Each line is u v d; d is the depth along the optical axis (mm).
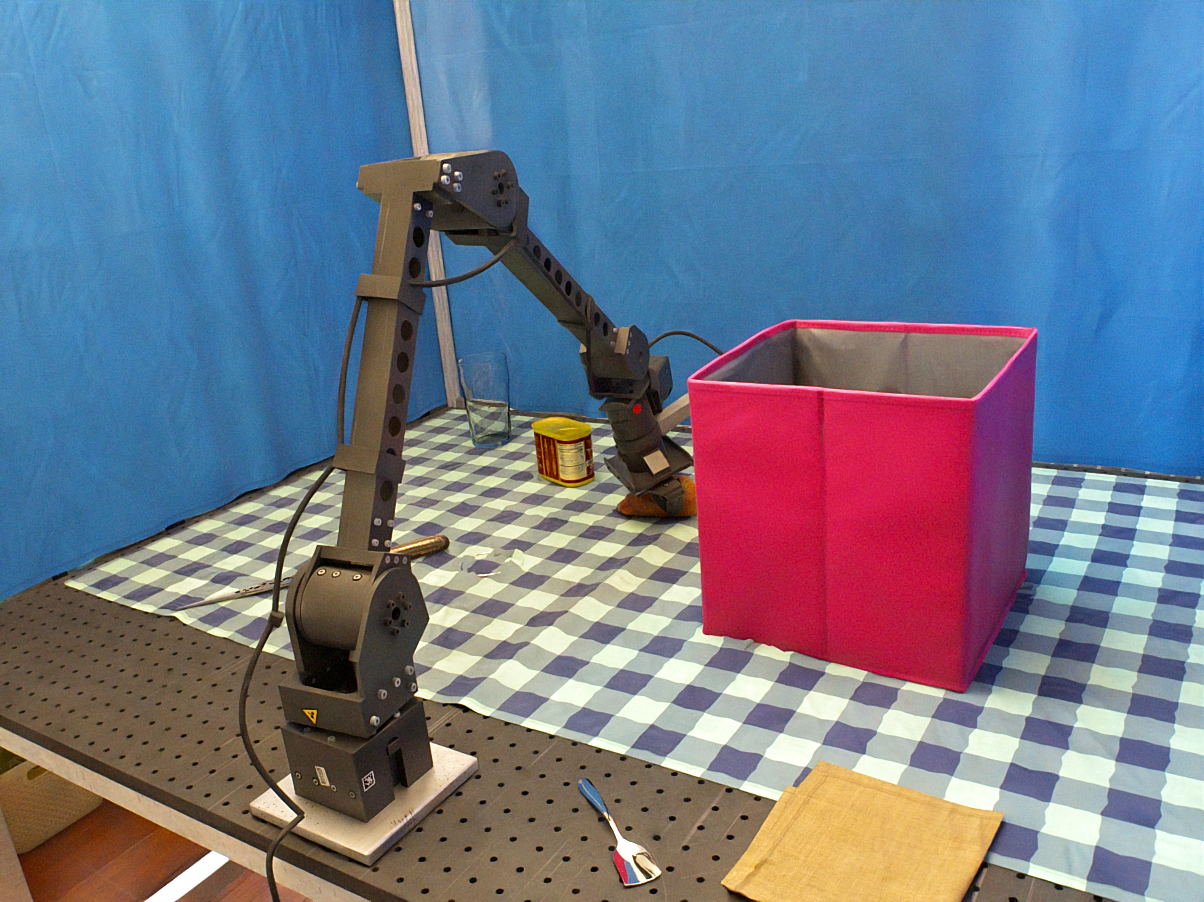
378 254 861
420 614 860
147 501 1484
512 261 1045
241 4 1532
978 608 937
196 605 1248
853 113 1454
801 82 1476
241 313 1583
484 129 1797
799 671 994
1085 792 790
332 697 804
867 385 1168
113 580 1349
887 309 1529
